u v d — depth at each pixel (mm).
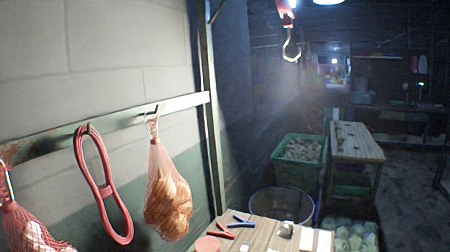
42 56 268
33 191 261
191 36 667
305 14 5500
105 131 361
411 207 1399
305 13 5538
